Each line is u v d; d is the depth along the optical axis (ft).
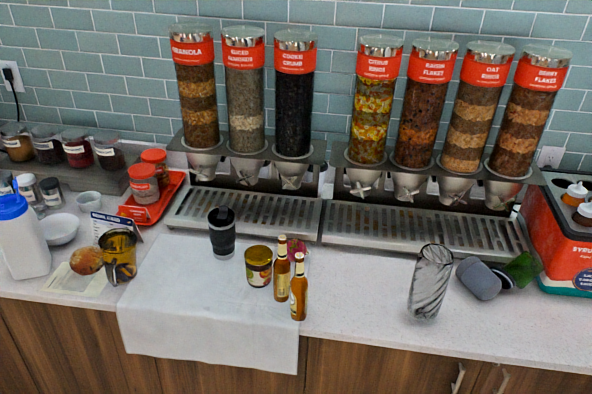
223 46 4.506
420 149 4.797
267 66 5.539
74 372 5.426
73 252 4.821
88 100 6.150
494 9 4.866
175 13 5.346
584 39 4.904
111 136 5.807
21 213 4.359
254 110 4.832
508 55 4.148
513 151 4.658
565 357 4.125
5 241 4.420
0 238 4.383
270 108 5.841
